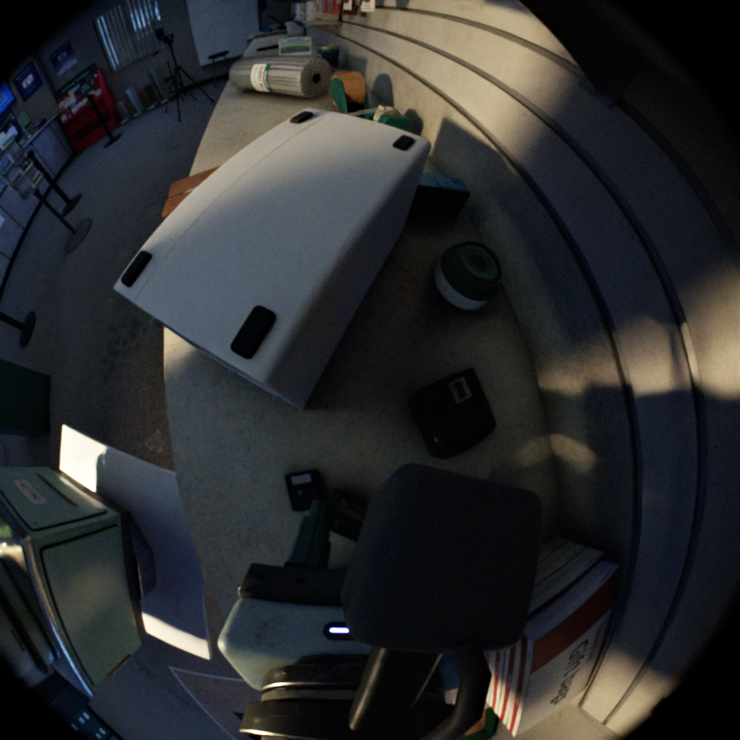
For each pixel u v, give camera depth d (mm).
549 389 263
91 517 167
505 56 112
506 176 231
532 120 149
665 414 108
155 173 1427
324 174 149
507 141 199
